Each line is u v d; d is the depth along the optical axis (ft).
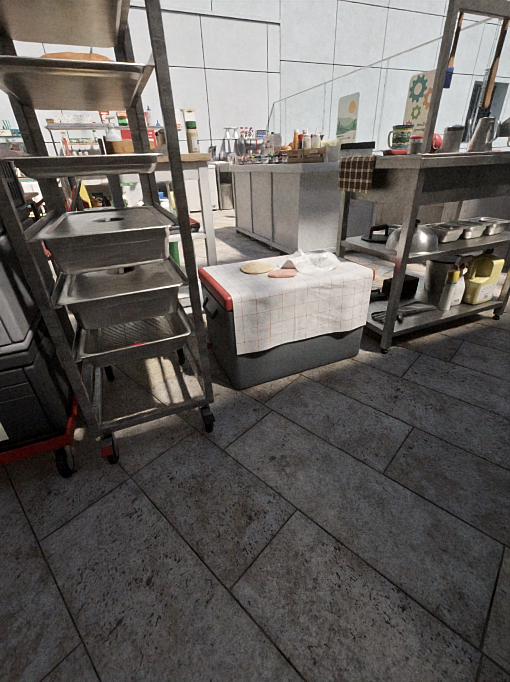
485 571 2.422
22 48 16.261
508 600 2.260
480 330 5.719
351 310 4.485
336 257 4.695
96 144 18.891
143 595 2.366
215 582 2.422
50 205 3.657
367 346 5.376
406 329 5.069
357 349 5.027
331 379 4.606
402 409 4.005
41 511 2.981
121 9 2.551
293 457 3.419
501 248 8.536
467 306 5.705
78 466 3.418
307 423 3.854
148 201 4.071
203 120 20.771
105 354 2.973
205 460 3.426
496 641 2.073
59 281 2.983
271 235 11.211
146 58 18.312
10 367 2.625
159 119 19.824
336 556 2.551
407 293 6.302
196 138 4.417
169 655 2.070
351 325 4.601
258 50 20.258
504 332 5.624
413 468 3.243
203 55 19.327
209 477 3.238
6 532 2.819
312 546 2.624
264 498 3.014
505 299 5.818
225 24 19.034
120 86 2.419
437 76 3.393
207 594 2.357
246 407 4.146
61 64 2.014
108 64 2.097
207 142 21.424
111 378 4.639
